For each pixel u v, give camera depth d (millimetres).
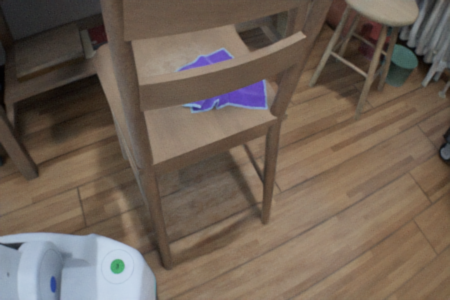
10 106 1063
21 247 534
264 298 941
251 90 785
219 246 1029
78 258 656
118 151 1213
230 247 1029
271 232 1066
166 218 1073
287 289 959
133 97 463
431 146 1316
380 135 1333
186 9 366
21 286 482
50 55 1144
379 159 1261
